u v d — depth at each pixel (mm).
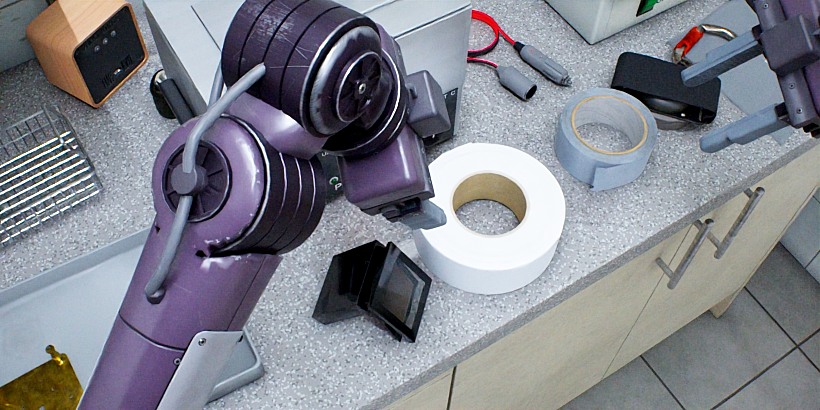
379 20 741
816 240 1816
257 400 758
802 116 570
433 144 907
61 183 891
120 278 822
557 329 1095
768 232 1423
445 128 517
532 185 834
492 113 956
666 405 1703
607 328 1260
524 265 785
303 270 836
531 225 807
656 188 900
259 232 389
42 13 897
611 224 873
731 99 975
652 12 1039
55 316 796
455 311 813
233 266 394
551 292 826
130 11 924
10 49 968
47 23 888
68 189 886
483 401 1167
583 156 871
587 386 1536
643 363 1756
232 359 776
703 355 1767
